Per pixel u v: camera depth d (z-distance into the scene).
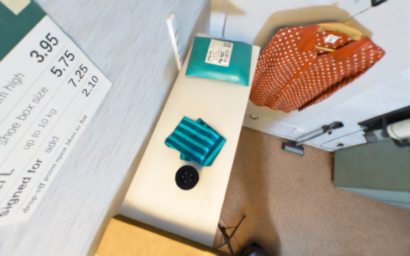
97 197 0.314
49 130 0.186
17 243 0.189
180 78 0.518
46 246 0.230
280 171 1.793
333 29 0.538
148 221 0.379
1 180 0.155
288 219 1.631
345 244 1.556
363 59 0.598
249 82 0.512
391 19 0.549
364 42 0.546
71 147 0.222
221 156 0.431
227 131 0.456
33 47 0.150
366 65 0.620
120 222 0.348
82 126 0.230
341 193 1.713
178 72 0.561
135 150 0.413
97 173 0.293
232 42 0.531
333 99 1.005
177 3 0.406
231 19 0.726
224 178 0.412
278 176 1.775
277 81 0.848
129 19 0.261
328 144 1.730
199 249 0.330
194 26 0.586
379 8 0.532
